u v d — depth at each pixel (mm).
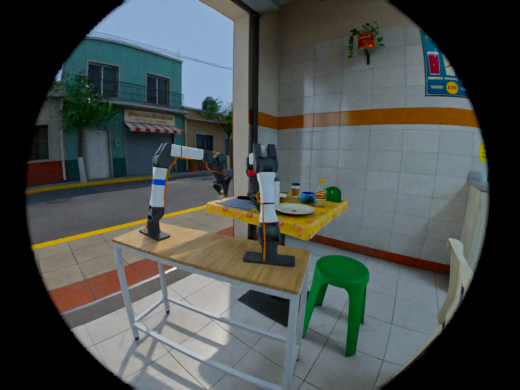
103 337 1011
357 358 957
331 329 1176
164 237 953
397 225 1903
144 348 995
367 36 1653
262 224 751
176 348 899
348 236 2224
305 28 2163
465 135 1442
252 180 1051
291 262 750
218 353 1012
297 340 942
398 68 1689
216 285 1619
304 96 2306
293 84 2365
